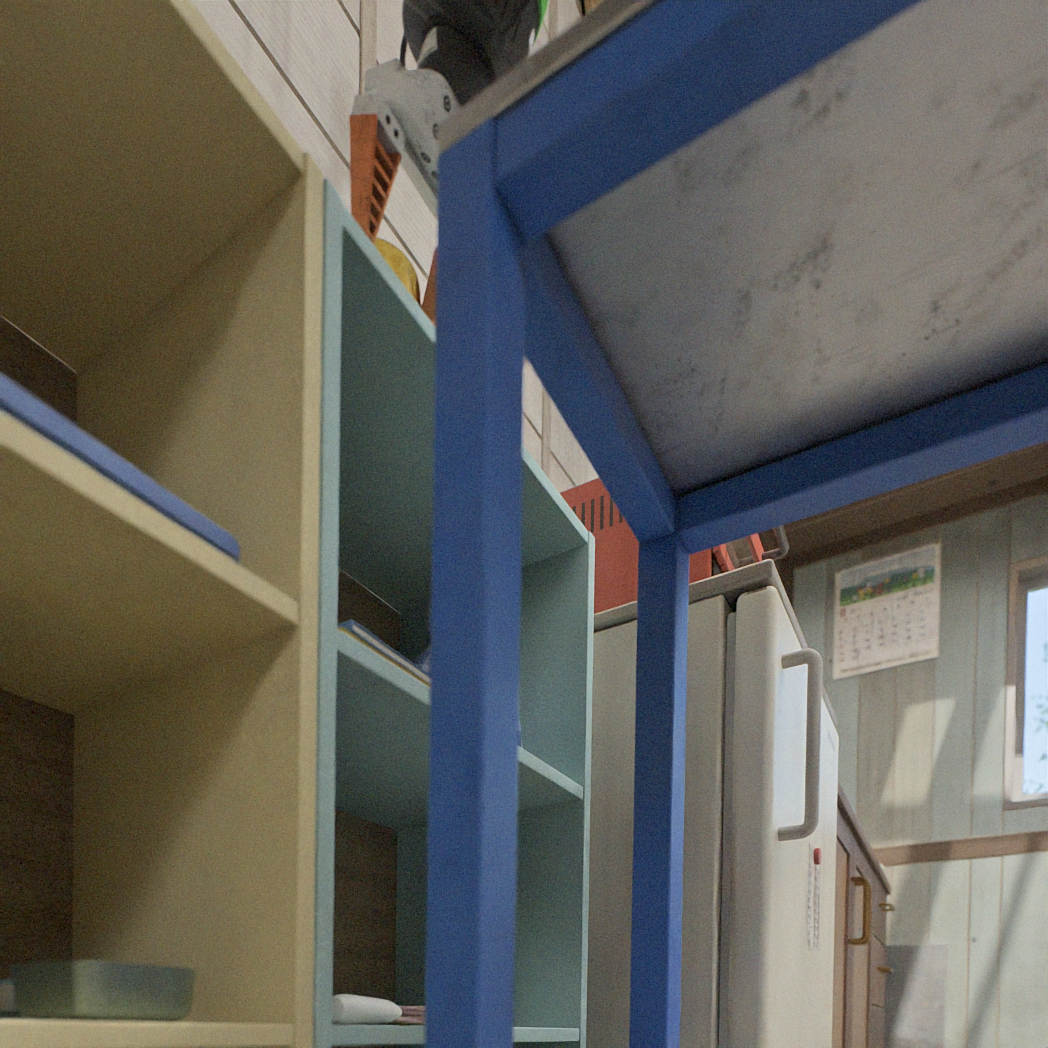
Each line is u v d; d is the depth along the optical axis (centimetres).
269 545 48.7
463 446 38.7
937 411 54.2
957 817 241.1
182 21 39.8
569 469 138.2
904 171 39.9
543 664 85.3
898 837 250.2
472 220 38.3
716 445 58.9
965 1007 240.1
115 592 43.9
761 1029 80.3
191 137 45.0
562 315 45.2
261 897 49.3
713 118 34.9
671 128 35.4
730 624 82.8
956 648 241.0
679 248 44.1
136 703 57.1
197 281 52.8
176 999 45.1
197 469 52.9
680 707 66.2
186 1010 45.8
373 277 53.3
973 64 35.5
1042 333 49.0
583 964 83.1
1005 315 47.8
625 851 88.6
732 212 42.1
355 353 59.3
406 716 60.9
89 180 47.4
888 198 41.2
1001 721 234.5
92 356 60.0
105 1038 37.2
